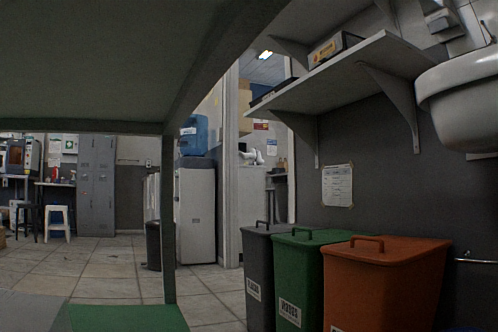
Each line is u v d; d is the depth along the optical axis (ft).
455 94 1.315
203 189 8.278
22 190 10.617
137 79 1.928
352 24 3.480
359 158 3.443
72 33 1.196
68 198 12.470
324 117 4.111
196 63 1.645
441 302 2.136
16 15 0.872
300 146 4.676
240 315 4.429
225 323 4.093
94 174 12.009
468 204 2.036
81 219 11.552
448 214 2.239
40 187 11.659
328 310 2.257
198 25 1.296
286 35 4.092
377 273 1.809
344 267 2.126
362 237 2.159
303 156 4.589
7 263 5.347
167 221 3.145
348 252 2.100
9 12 0.820
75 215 12.543
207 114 9.908
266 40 4.262
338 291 2.166
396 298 1.701
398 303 1.710
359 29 3.365
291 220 4.766
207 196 8.307
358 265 1.988
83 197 11.695
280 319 3.019
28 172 10.378
